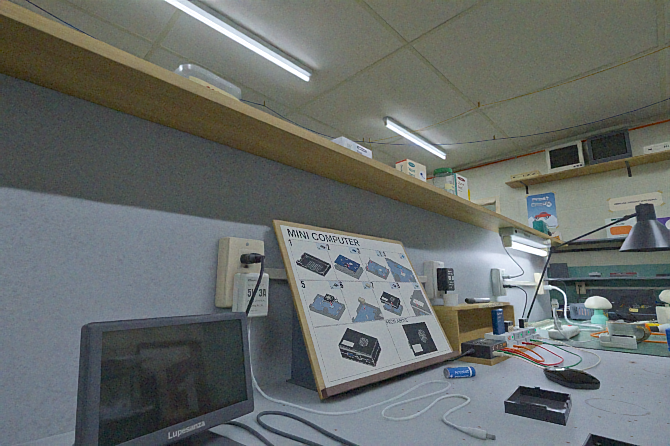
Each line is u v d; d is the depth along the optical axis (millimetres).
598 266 3356
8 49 370
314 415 464
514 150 4020
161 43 2280
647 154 3008
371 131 3552
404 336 711
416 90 2806
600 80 2656
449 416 464
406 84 2724
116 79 422
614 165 3251
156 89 444
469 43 2262
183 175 555
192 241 551
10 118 412
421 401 524
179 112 502
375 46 2296
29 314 401
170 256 524
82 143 461
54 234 427
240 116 513
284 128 558
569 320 1854
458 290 1214
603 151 3250
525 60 2428
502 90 2799
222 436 373
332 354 554
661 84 2693
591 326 1561
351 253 756
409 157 4258
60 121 447
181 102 475
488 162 4279
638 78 2627
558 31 2151
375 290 736
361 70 2547
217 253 579
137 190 502
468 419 454
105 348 291
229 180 614
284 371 644
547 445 380
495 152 4083
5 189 400
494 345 799
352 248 770
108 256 465
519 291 1697
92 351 281
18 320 394
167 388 322
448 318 848
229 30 2104
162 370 323
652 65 2473
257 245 596
